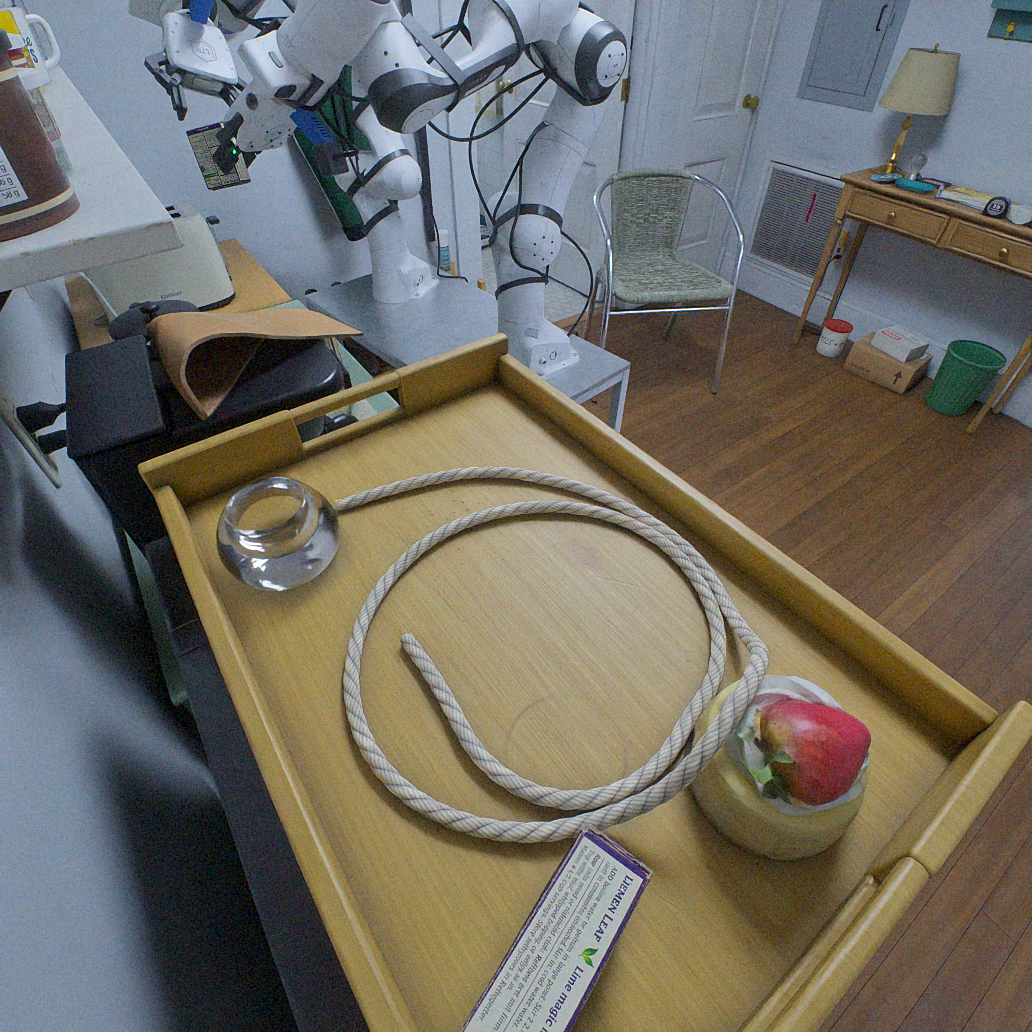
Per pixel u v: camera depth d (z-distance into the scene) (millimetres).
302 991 238
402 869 247
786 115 2704
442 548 380
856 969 189
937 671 286
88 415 467
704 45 2405
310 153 1731
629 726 293
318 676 313
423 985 218
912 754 281
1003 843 1258
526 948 170
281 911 259
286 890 266
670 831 258
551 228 1095
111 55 1388
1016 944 1120
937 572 1827
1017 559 1865
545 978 165
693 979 219
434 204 2150
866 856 249
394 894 240
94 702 458
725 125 2757
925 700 290
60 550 552
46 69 810
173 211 1150
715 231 3194
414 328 1561
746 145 2914
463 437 464
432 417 484
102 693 484
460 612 344
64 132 554
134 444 456
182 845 486
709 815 256
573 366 1420
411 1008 213
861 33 2292
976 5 1963
